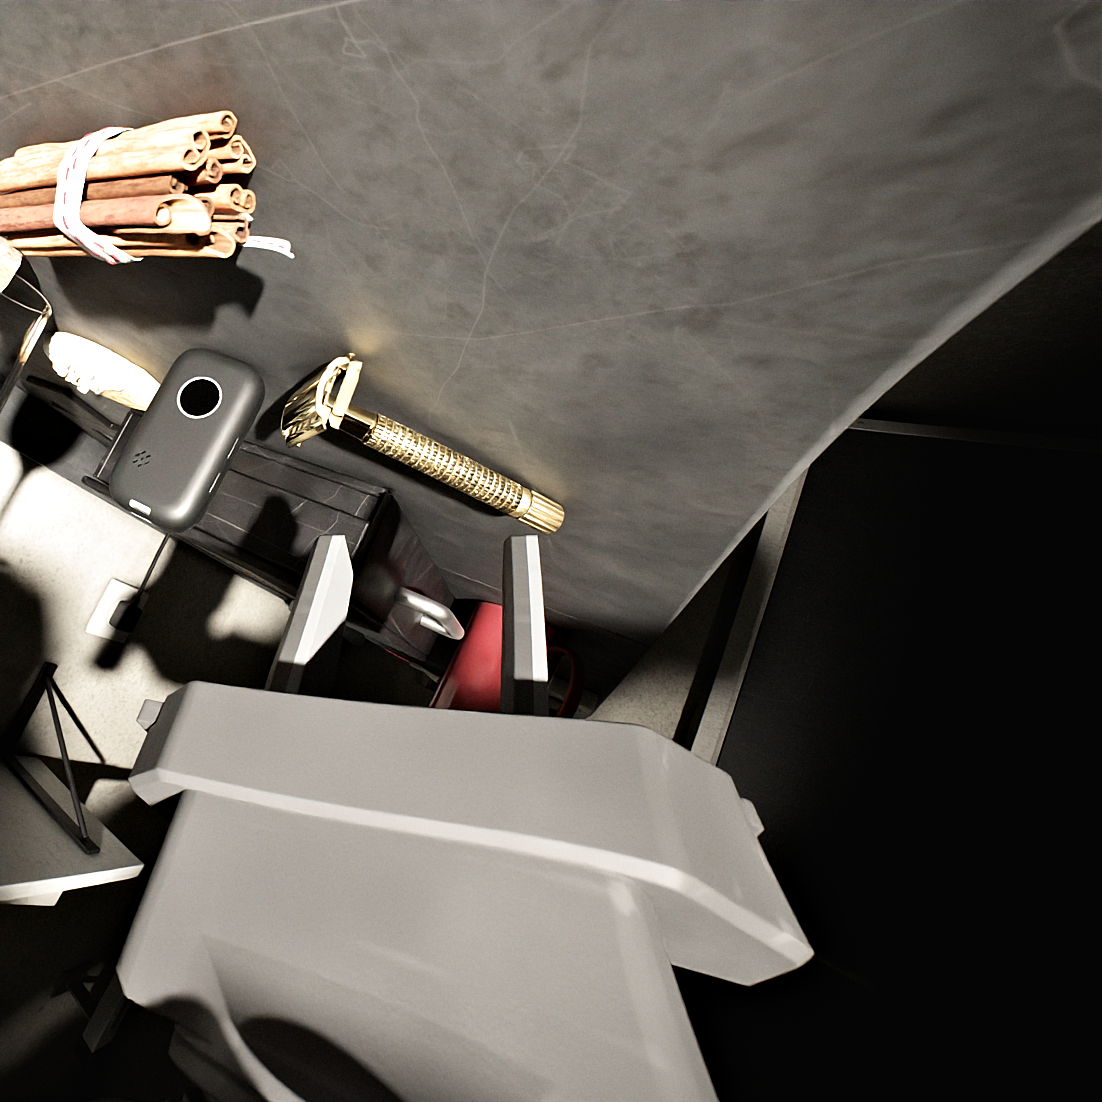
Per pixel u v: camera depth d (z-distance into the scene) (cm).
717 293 8.2
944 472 94.4
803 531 100.2
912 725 85.1
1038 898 76.0
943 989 76.6
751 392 9.6
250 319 19.1
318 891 8.8
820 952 78.3
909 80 5.3
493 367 14.1
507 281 10.9
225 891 9.3
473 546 30.9
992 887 77.6
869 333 7.6
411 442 18.9
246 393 22.1
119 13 9.3
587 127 7.0
